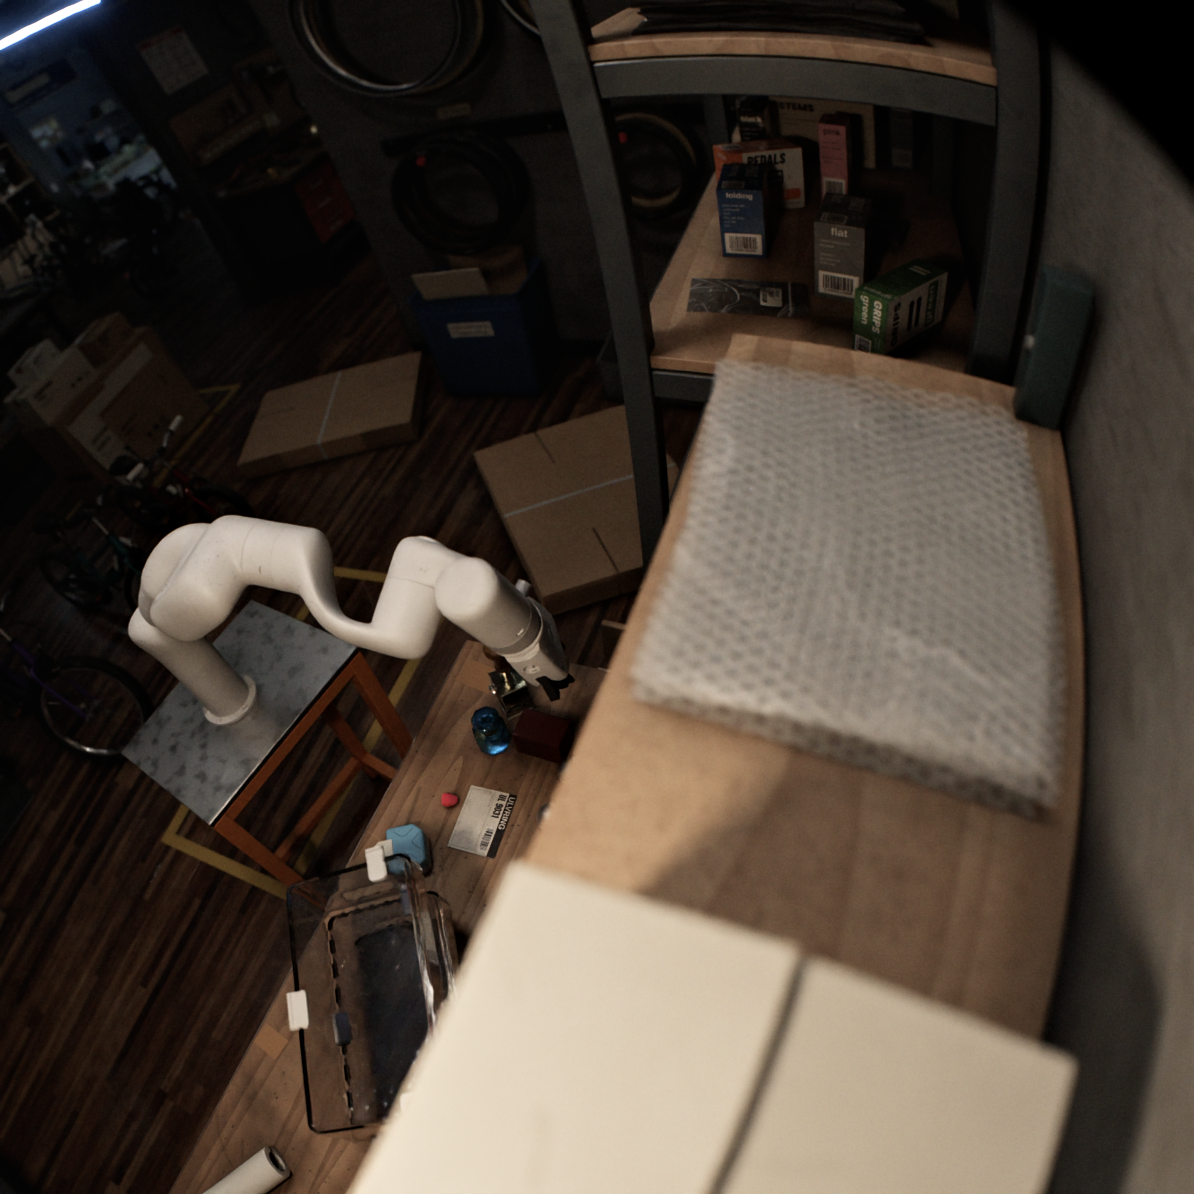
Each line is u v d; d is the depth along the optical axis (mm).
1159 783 170
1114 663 222
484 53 1428
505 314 2300
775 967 173
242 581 841
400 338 3249
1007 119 195
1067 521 272
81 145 7870
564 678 863
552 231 2120
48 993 2466
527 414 2617
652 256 2012
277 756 1386
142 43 2482
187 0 2450
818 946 279
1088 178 152
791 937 286
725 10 279
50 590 3559
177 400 3541
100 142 7901
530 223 2128
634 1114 178
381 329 3368
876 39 225
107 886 2533
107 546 2648
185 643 1240
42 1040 2398
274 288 4164
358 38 1562
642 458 820
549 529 2199
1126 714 205
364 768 2158
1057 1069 132
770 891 298
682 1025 181
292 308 3938
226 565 818
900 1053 154
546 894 217
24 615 3574
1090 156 136
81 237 5889
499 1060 204
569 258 2207
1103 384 215
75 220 7548
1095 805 227
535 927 215
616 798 347
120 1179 2065
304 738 2410
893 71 228
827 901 284
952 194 610
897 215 610
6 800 2981
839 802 296
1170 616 166
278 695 1405
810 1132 158
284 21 1553
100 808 2703
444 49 1511
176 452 3626
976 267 520
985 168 384
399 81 1705
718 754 332
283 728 1366
